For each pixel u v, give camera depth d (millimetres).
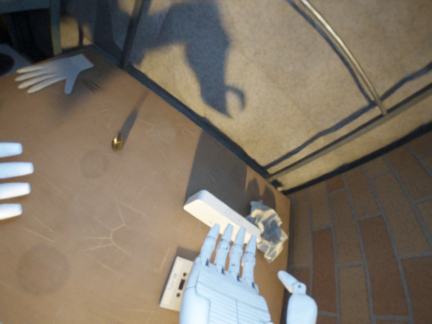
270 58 382
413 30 190
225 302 98
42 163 231
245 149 634
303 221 529
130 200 300
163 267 270
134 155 351
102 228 247
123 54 424
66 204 230
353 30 257
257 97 475
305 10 274
